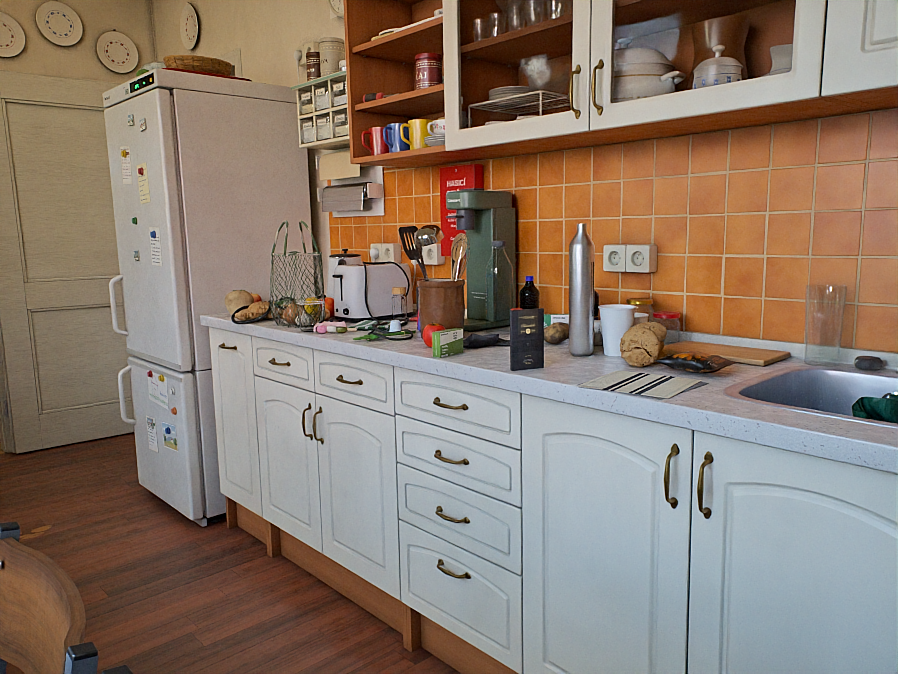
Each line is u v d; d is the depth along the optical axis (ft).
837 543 3.506
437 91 6.691
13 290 12.230
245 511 9.061
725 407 3.928
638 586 4.419
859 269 4.996
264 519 8.678
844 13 4.004
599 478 4.543
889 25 3.855
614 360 5.341
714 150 5.662
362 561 6.781
